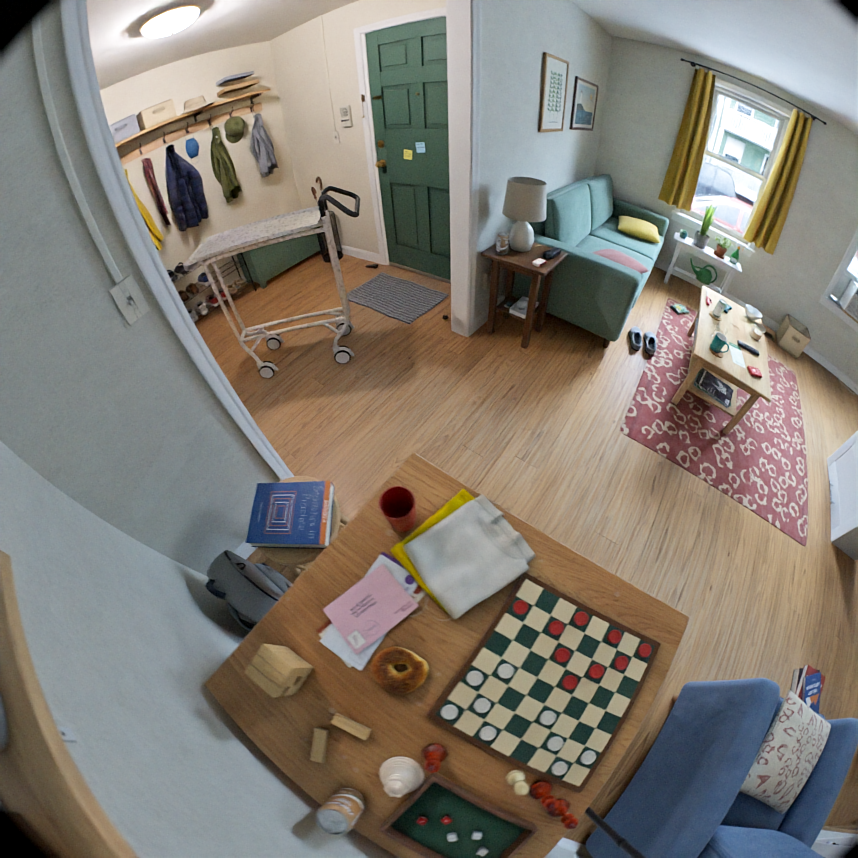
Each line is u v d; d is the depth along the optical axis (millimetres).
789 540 1297
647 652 547
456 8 718
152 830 112
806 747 354
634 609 620
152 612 617
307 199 2838
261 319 2511
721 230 2339
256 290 2817
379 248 2797
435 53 1258
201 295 2600
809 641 933
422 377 2044
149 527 888
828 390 2008
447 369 2079
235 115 1793
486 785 425
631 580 1311
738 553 1312
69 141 239
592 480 1616
